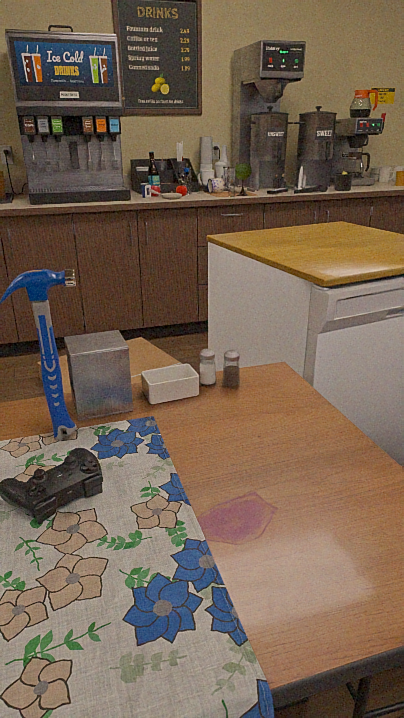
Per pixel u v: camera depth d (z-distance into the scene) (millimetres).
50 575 677
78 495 800
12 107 3213
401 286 1369
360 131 3450
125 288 3157
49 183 3066
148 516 778
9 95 3183
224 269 1735
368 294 1333
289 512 784
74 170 3079
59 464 901
